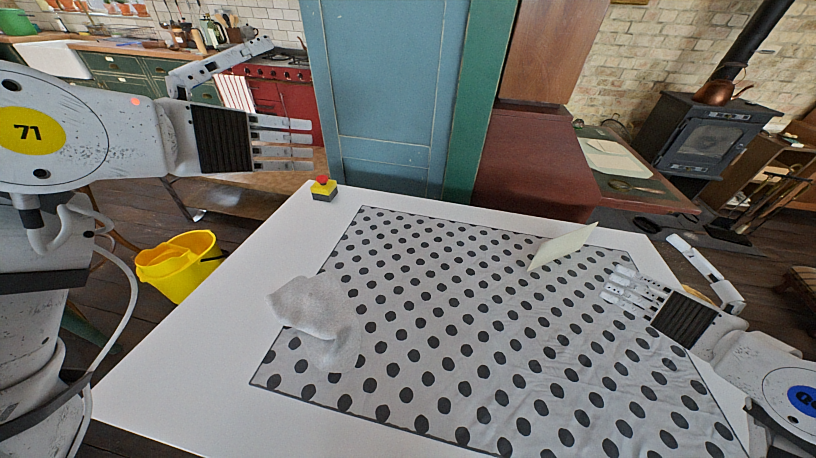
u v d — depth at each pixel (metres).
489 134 0.942
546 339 0.567
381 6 0.781
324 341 0.541
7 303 0.191
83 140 0.187
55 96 0.173
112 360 1.177
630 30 1.965
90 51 2.346
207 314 0.578
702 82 2.071
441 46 0.809
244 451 0.407
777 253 1.927
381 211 0.890
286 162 0.377
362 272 0.685
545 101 0.892
